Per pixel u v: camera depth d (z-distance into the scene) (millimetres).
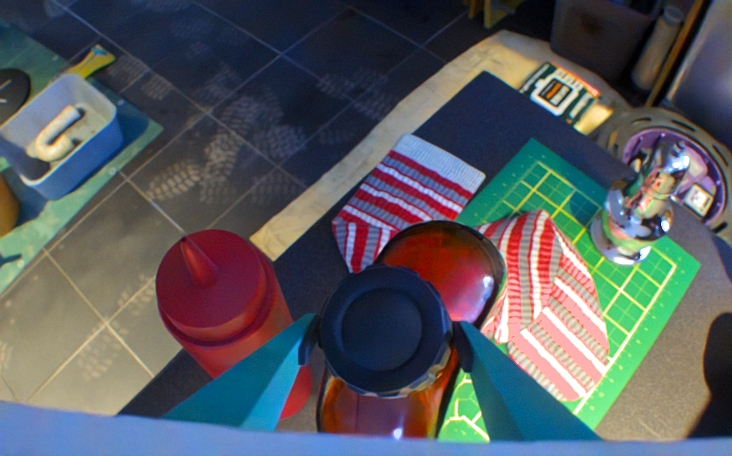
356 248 424
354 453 55
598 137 1382
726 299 413
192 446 55
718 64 1250
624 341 403
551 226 400
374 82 1692
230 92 1710
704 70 1299
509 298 410
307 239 453
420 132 488
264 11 1854
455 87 1658
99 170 1624
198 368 416
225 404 91
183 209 1551
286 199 1544
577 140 478
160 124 1678
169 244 1511
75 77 1633
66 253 1521
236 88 1716
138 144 1651
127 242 1521
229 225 1522
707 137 1364
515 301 408
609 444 56
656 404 385
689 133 1370
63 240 1538
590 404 387
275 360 118
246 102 1689
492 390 106
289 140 1622
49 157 1618
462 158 475
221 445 55
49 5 1989
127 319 1432
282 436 58
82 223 1556
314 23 1813
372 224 449
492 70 1680
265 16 1843
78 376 1378
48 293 1475
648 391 389
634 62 1698
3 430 54
